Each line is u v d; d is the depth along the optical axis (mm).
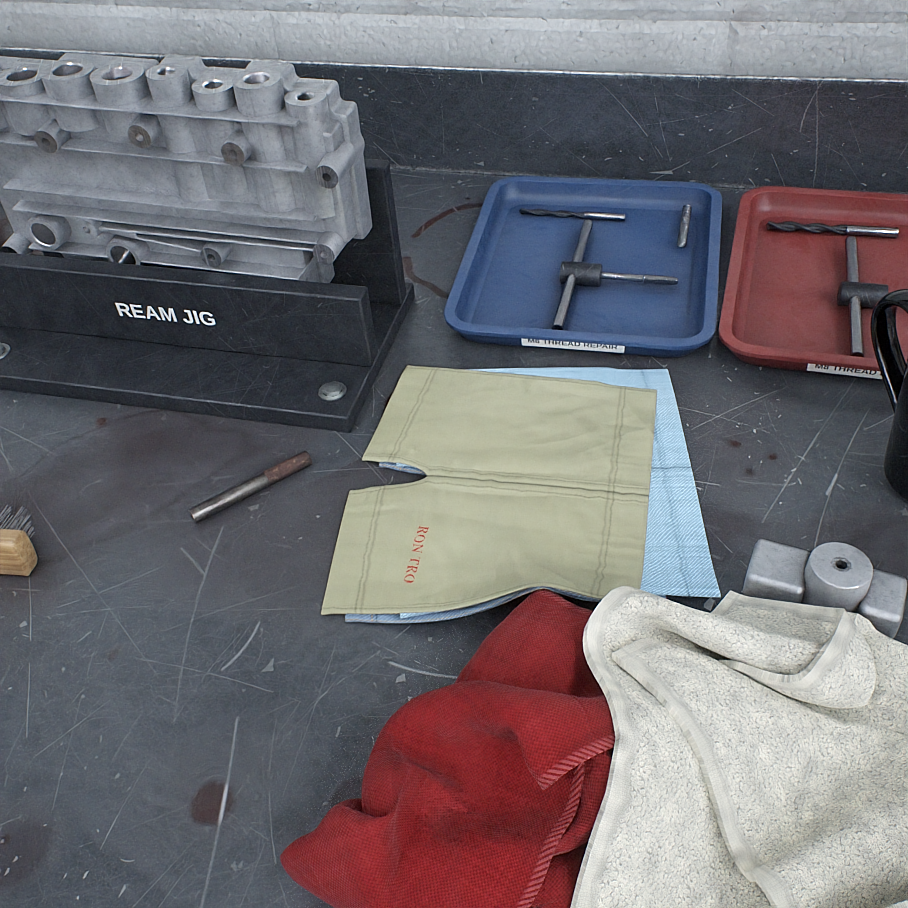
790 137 822
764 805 438
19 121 651
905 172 819
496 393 676
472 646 535
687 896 424
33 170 690
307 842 418
